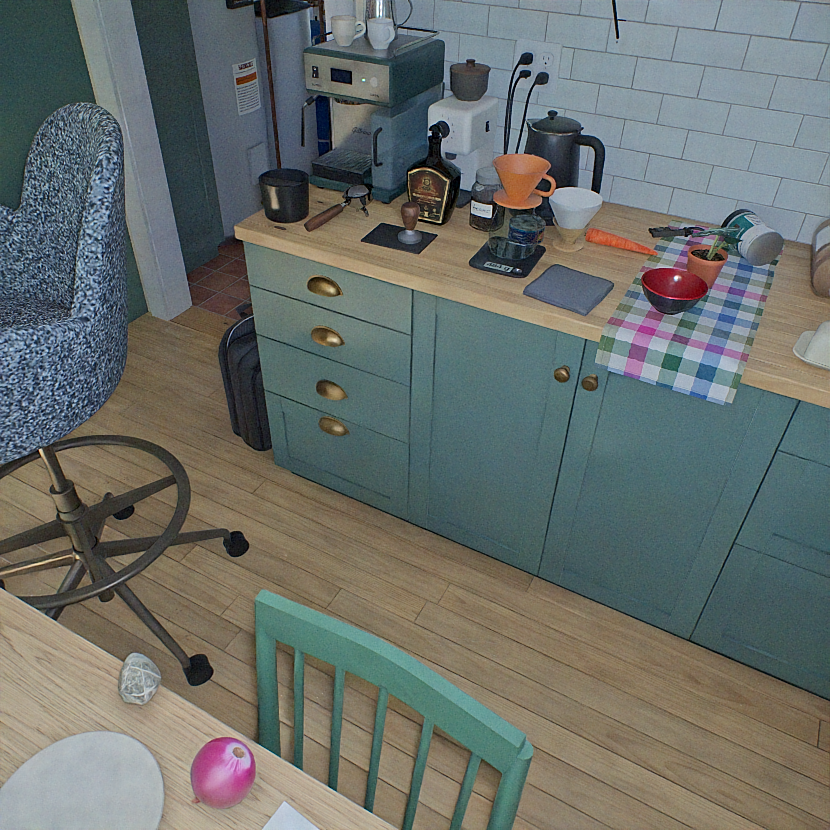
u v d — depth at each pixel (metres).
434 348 1.636
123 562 2.036
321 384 1.879
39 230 1.483
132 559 2.045
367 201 1.700
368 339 1.720
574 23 1.653
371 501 2.078
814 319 1.406
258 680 1.001
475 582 2.004
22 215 1.475
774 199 1.655
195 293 3.241
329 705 1.711
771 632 1.623
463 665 1.801
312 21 4.058
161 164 2.752
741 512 1.473
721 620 1.666
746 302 1.452
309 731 1.660
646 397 1.440
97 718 0.908
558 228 1.597
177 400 2.624
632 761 1.621
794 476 1.368
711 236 1.697
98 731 0.874
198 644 1.833
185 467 2.347
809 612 1.539
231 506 2.214
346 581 1.998
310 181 1.871
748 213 1.599
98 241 1.143
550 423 1.589
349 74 1.654
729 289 1.494
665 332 1.357
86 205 1.139
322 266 1.662
